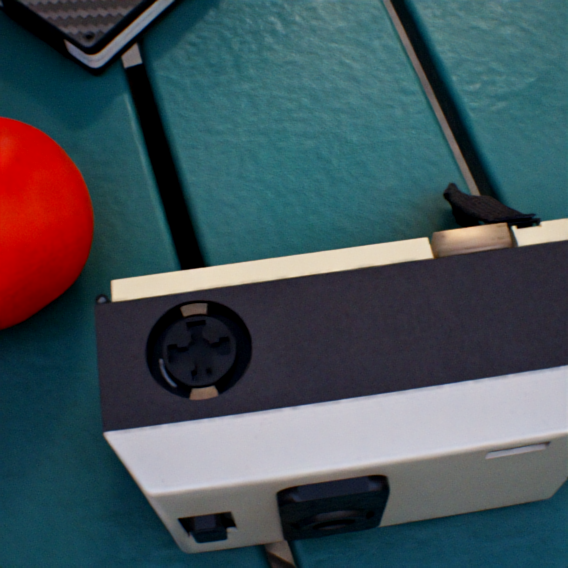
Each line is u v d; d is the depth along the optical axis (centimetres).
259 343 20.3
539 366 20.0
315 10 31.4
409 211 28.3
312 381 19.9
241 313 20.6
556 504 24.7
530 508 24.7
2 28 31.4
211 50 30.8
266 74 30.4
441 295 20.7
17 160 23.8
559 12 31.3
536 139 29.3
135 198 28.6
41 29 30.2
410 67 30.5
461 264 20.9
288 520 21.1
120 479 25.2
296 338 20.3
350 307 20.6
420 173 28.8
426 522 24.6
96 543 24.5
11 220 23.3
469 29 31.1
